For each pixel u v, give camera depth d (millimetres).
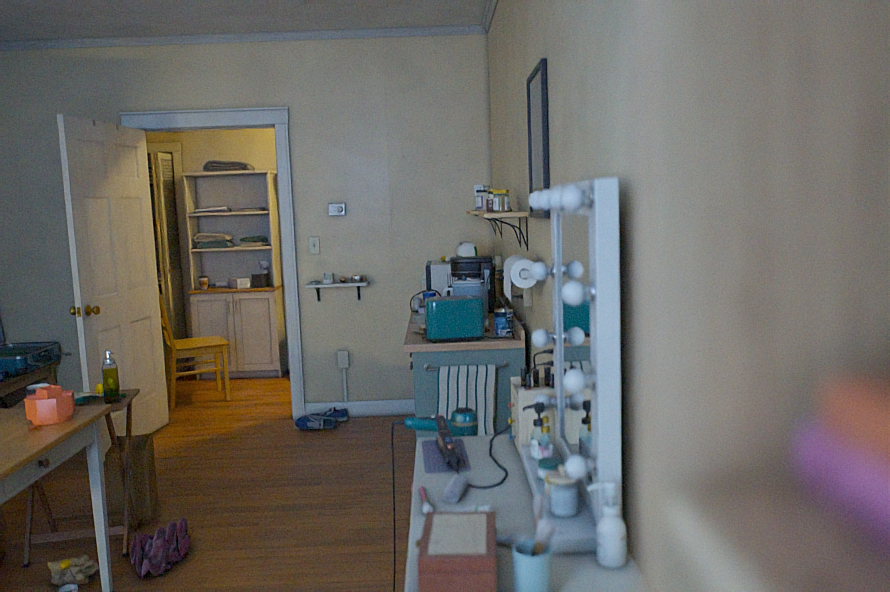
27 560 3243
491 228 5264
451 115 5169
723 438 261
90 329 4453
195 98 5128
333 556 3234
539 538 1316
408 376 5382
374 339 5346
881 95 248
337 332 5336
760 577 197
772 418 260
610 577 1441
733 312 256
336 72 5123
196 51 5092
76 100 5117
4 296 5269
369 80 5133
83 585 3060
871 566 201
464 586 1350
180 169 6853
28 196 5189
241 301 6665
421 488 1900
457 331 3324
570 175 2219
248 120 5131
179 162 6846
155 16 4545
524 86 3231
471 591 1351
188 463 4514
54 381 5267
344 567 3131
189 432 5157
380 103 5152
